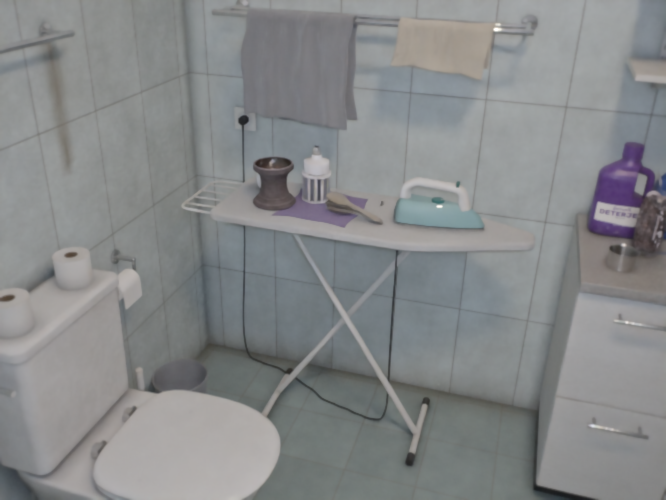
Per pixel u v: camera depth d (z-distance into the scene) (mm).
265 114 2185
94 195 2014
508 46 2085
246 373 2801
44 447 1681
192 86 2471
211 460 1726
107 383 1909
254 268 2738
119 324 1920
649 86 2015
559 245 2310
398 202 2084
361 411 2601
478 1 2056
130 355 2355
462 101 2200
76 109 1874
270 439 1805
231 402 1939
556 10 2002
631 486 2067
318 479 2284
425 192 2374
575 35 2016
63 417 1733
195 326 2827
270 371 2817
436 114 2244
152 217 2357
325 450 2408
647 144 2086
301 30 2037
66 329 1684
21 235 1740
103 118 1999
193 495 1626
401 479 2292
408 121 2283
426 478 2298
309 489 2243
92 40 1896
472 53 1925
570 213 2251
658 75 1747
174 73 2352
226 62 2390
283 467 2330
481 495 2235
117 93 2048
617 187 2007
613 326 1860
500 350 2557
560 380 1983
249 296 2808
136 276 2131
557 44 2041
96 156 1995
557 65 2066
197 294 2799
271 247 2670
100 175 2028
